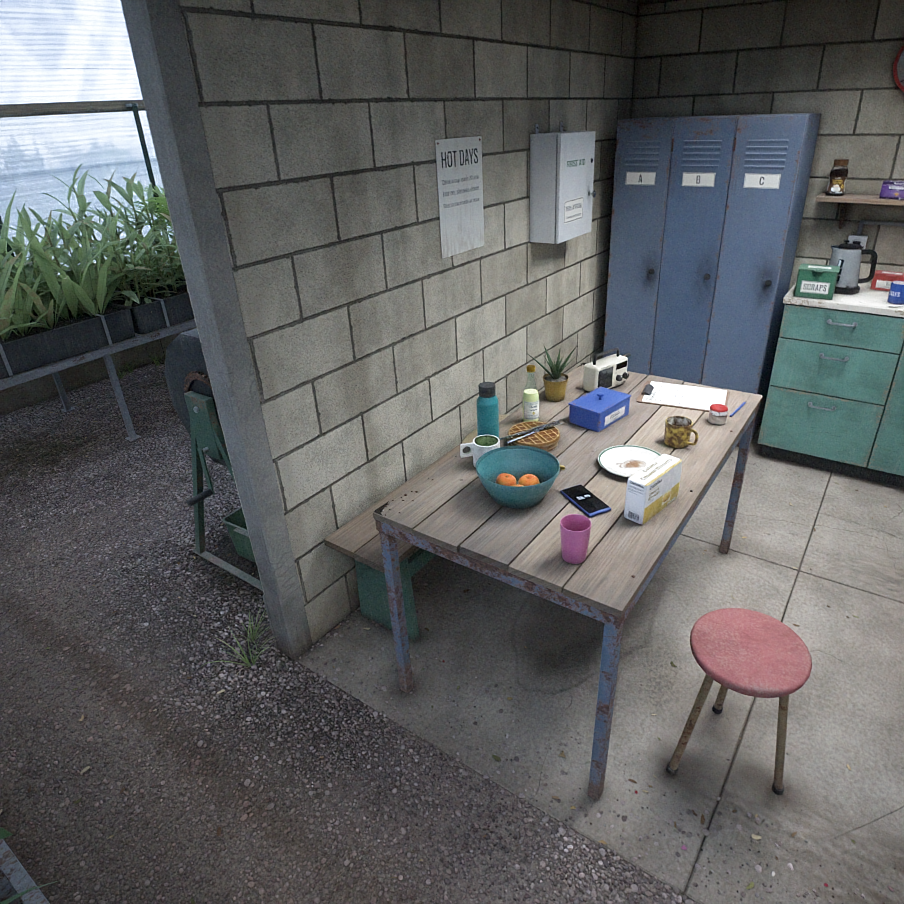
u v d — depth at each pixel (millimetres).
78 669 2287
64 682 2232
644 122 3091
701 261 3213
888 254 3065
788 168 2814
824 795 1721
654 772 1819
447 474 1956
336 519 2277
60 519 3214
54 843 1706
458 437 2825
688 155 3036
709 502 3055
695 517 2950
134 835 1722
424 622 2424
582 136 2778
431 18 2044
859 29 2764
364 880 1593
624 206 3325
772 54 2998
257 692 2162
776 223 2938
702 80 3222
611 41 3101
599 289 3719
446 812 1750
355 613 2487
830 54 2866
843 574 2537
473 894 1552
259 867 1635
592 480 1883
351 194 1954
